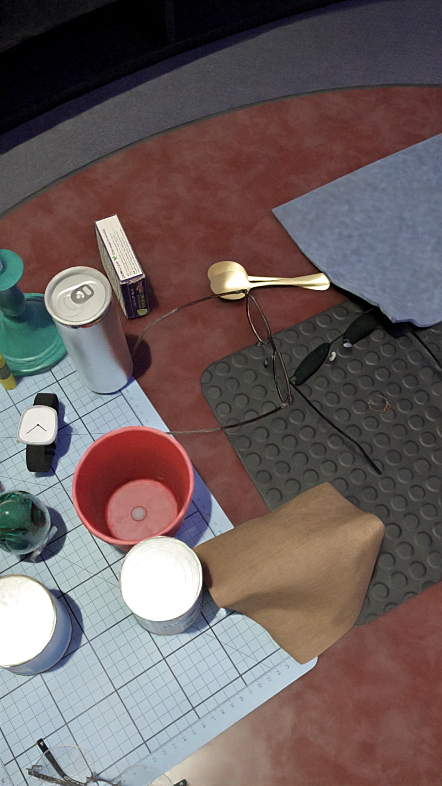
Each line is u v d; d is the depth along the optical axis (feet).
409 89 3.261
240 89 5.600
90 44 5.590
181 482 2.321
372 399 2.637
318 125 3.169
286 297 2.816
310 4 5.873
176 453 2.244
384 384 2.662
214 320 2.771
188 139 3.128
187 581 2.048
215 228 2.942
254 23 5.800
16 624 2.059
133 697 2.226
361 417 2.608
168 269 2.860
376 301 2.643
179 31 5.659
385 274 2.842
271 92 5.592
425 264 2.858
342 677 2.264
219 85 5.614
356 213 2.965
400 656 2.291
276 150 3.109
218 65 5.699
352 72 5.687
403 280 2.827
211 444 2.569
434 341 2.737
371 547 2.172
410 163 3.074
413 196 3.004
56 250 2.890
